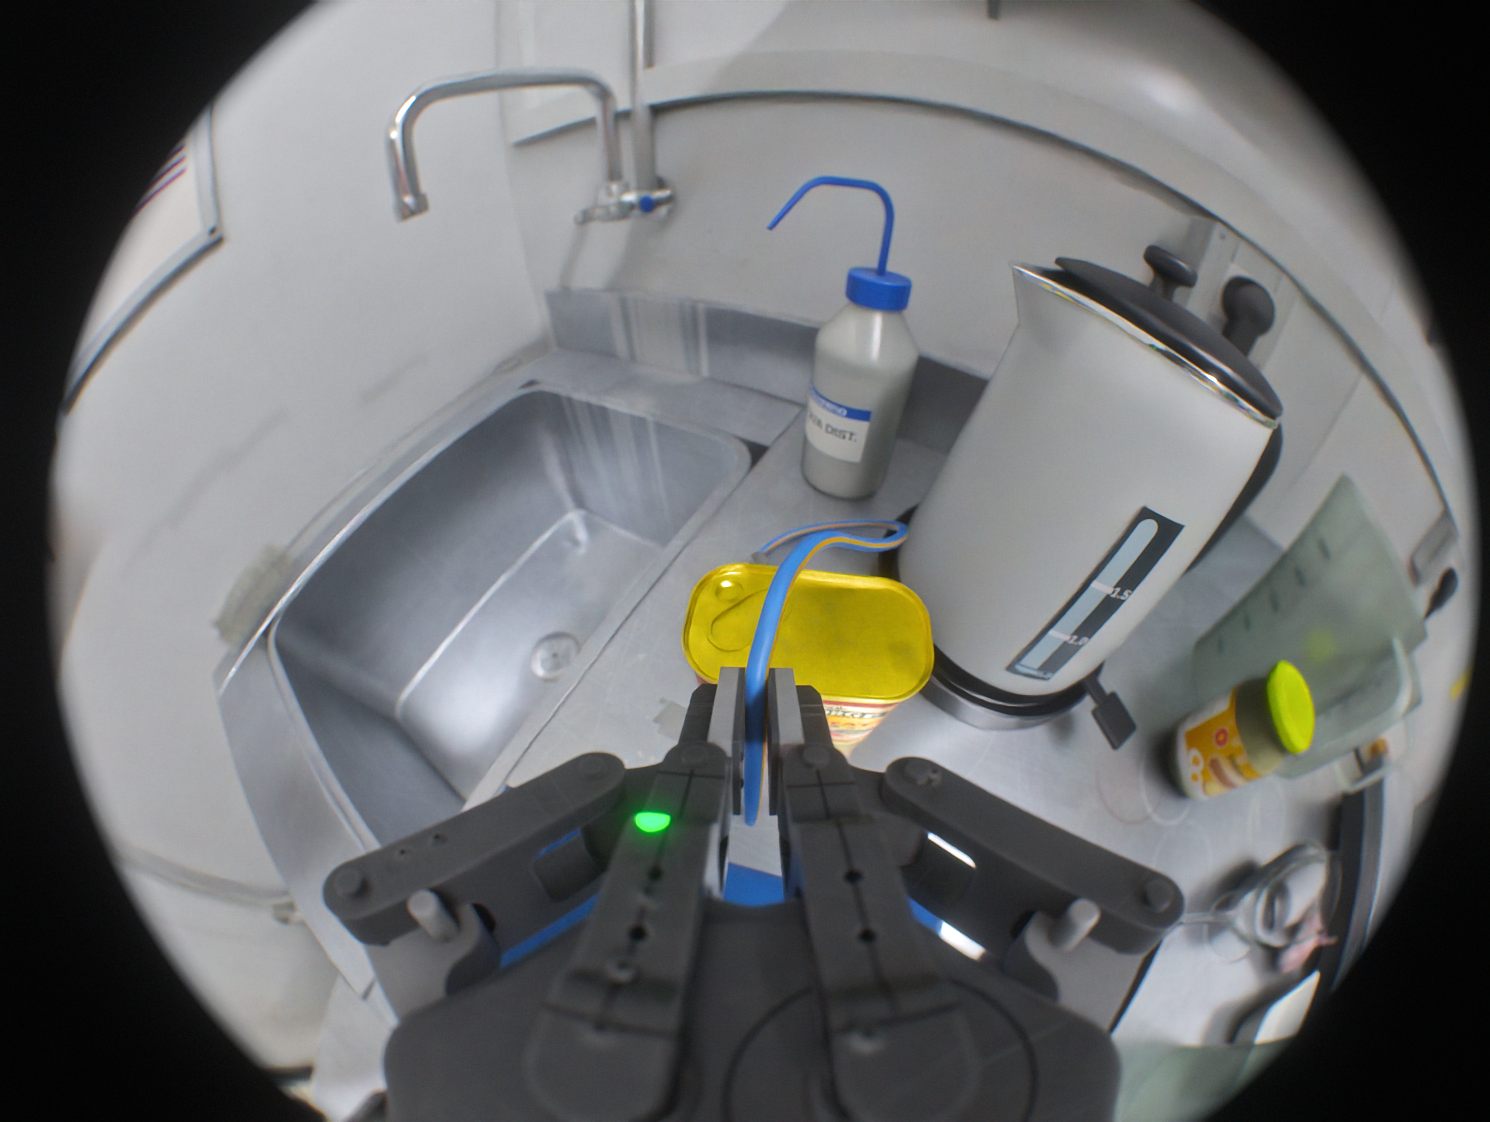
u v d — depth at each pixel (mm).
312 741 176
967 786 63
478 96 216
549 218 374
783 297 355
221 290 105
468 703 420
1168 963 98
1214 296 134
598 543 579
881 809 65
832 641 166
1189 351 74
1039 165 171
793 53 160
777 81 183
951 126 179
